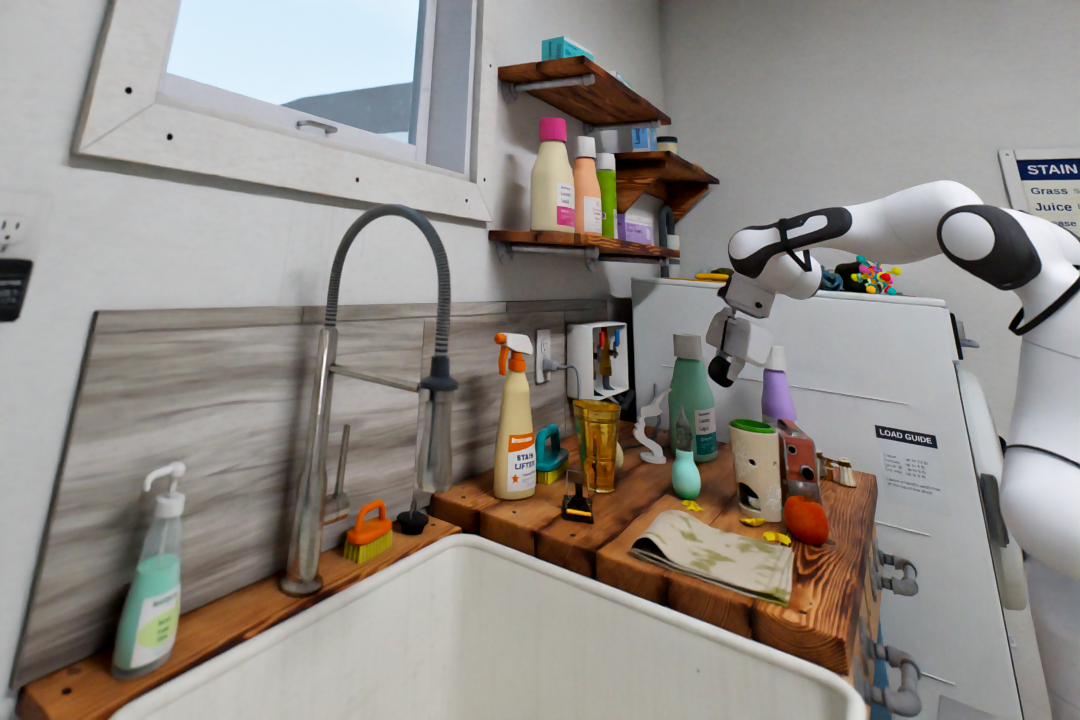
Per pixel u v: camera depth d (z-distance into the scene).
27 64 0.663
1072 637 0.721
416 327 1.100
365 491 0.947
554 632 0.842
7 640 0.578
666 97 2.652
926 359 1.388
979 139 1.998
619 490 1.148
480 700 0.867
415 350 1.089
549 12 1.798
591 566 0.888
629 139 2.205
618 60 2.232
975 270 0.865
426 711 0.836
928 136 2.079
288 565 0.778
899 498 1.347
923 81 2.132
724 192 2.402
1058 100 1.915
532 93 1.601
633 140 2.017
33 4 0.676
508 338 1.145
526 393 1.133
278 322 0.863
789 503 1.000
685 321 1.701
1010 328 0.859
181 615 0.700
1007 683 1.183
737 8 2.586
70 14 0.706
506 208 1.436
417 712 0.823
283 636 0.684
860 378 1.446
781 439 1.150
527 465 1.088
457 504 1.032
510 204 1.454
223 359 0.787
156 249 0.748
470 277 1.277
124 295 0.710
